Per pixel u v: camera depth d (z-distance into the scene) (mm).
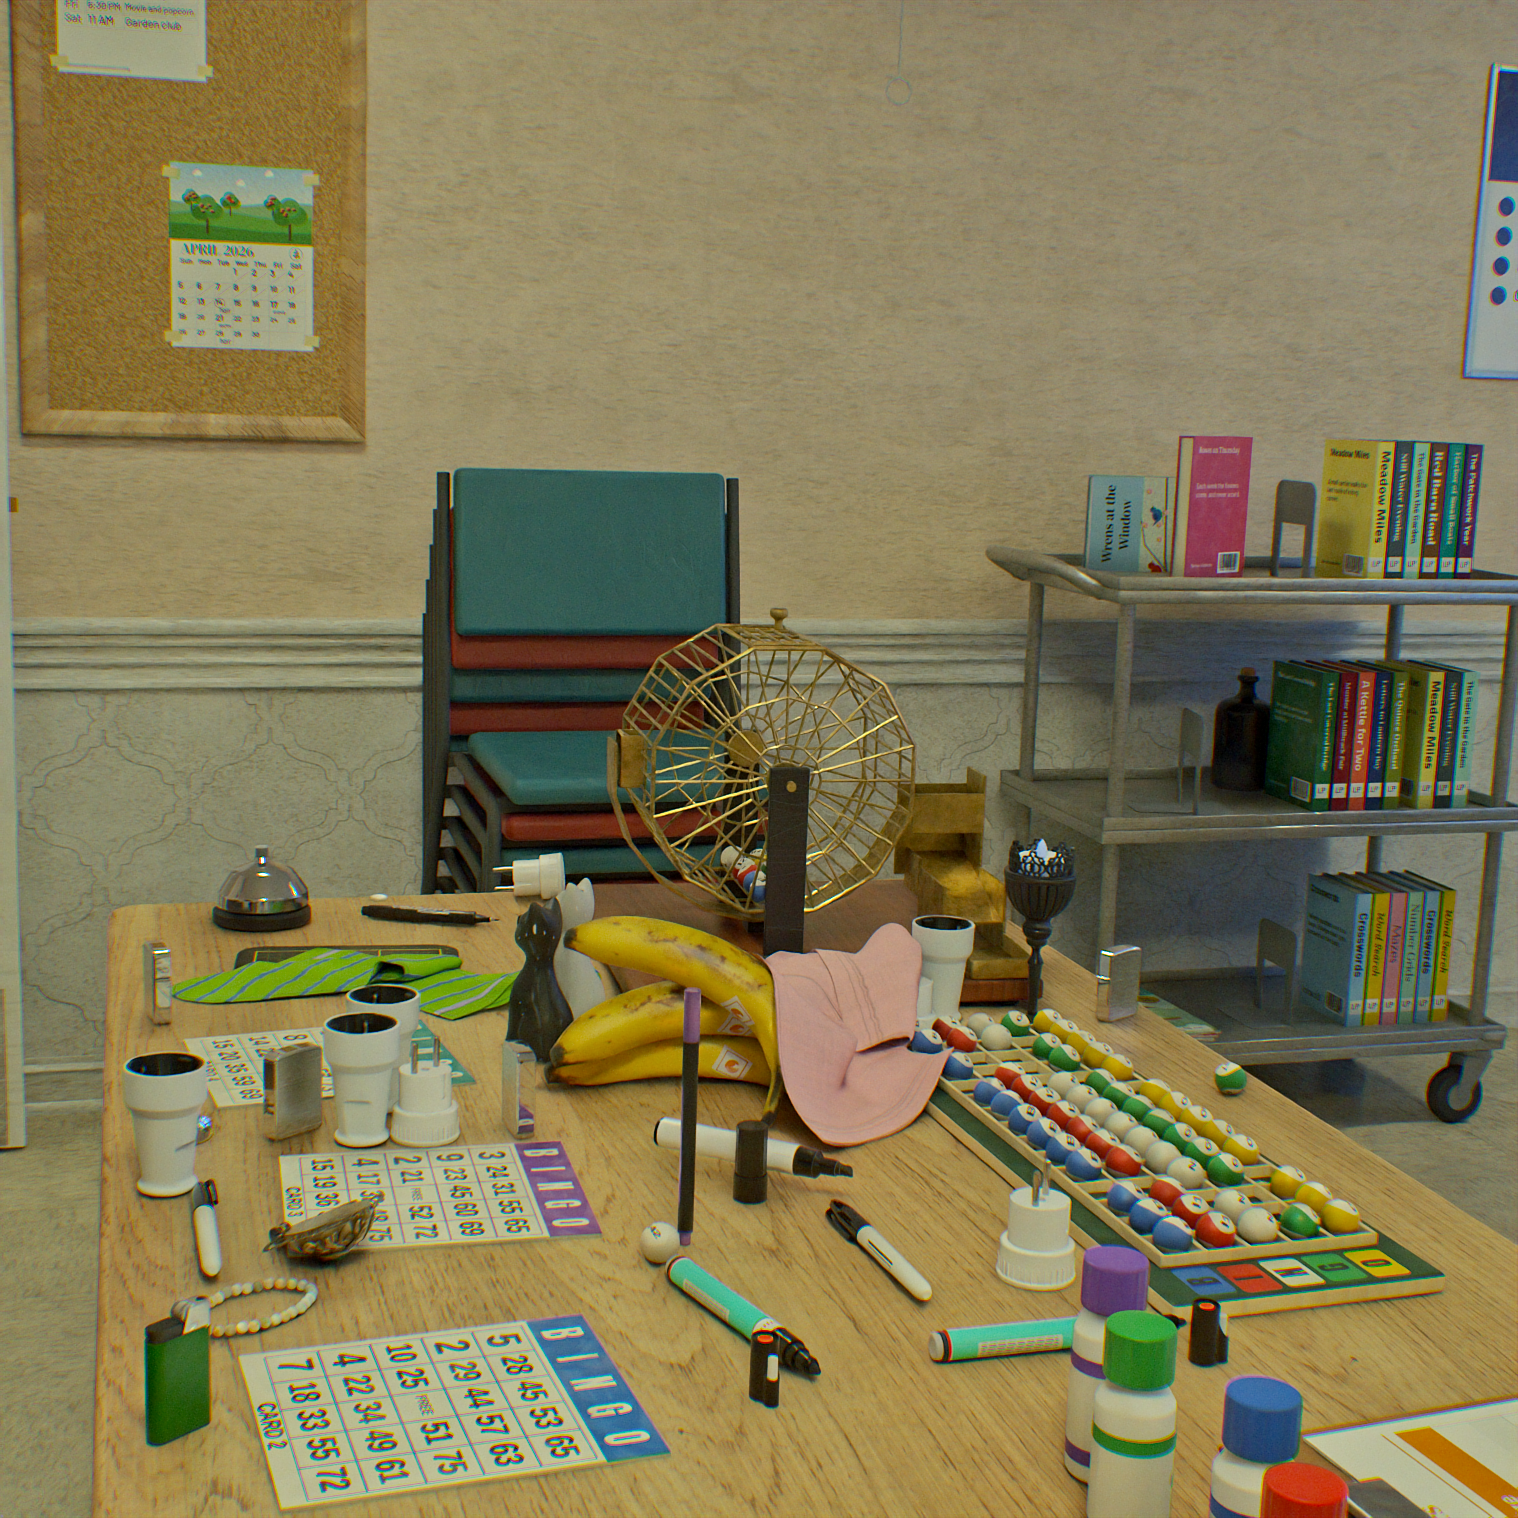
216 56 3260
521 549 3197
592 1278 1155
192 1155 1255
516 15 3383
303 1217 1219
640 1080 1481
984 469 3740
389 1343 1066
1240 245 3799
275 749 3481
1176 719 3929
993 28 3603
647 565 3252
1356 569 3553
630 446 3558
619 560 3240
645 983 1632
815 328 3610
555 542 3211
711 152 3508
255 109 3289
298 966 1703
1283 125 3781
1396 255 3888
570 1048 1421
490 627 3189
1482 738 4120
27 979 3436
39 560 3330
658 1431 991
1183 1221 1179
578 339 3502
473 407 3474
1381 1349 1102
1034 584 3659
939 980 1624
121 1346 1057
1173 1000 3792
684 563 3268
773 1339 1022
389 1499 923
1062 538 3804
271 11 3270
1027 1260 1158
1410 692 3641
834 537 3685
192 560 3394
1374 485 3497
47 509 3320
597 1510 920
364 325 3383
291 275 3346
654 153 3482
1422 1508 934
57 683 3357
